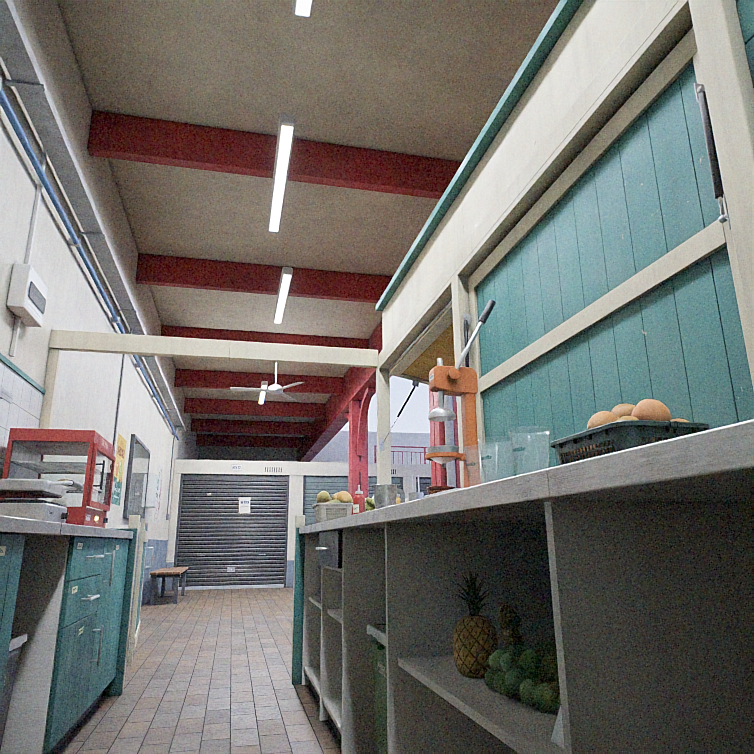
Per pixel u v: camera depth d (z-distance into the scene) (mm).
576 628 847
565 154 1890
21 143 3032
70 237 3970
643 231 1561
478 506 1050
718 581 918
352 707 2363
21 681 2187
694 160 1395
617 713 829
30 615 2248
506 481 946
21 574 2276
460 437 2589
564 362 1909
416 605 1791
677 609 890
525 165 2112
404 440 20822
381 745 2092
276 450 19719
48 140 3312
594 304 1738
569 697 819
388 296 4145
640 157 1589
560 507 890
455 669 1573
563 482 782
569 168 1915
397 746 1677
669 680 858
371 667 2418
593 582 871
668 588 896
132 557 3602
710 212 1338
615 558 889
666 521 925
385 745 2037
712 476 560
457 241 2904
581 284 1836
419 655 1755
